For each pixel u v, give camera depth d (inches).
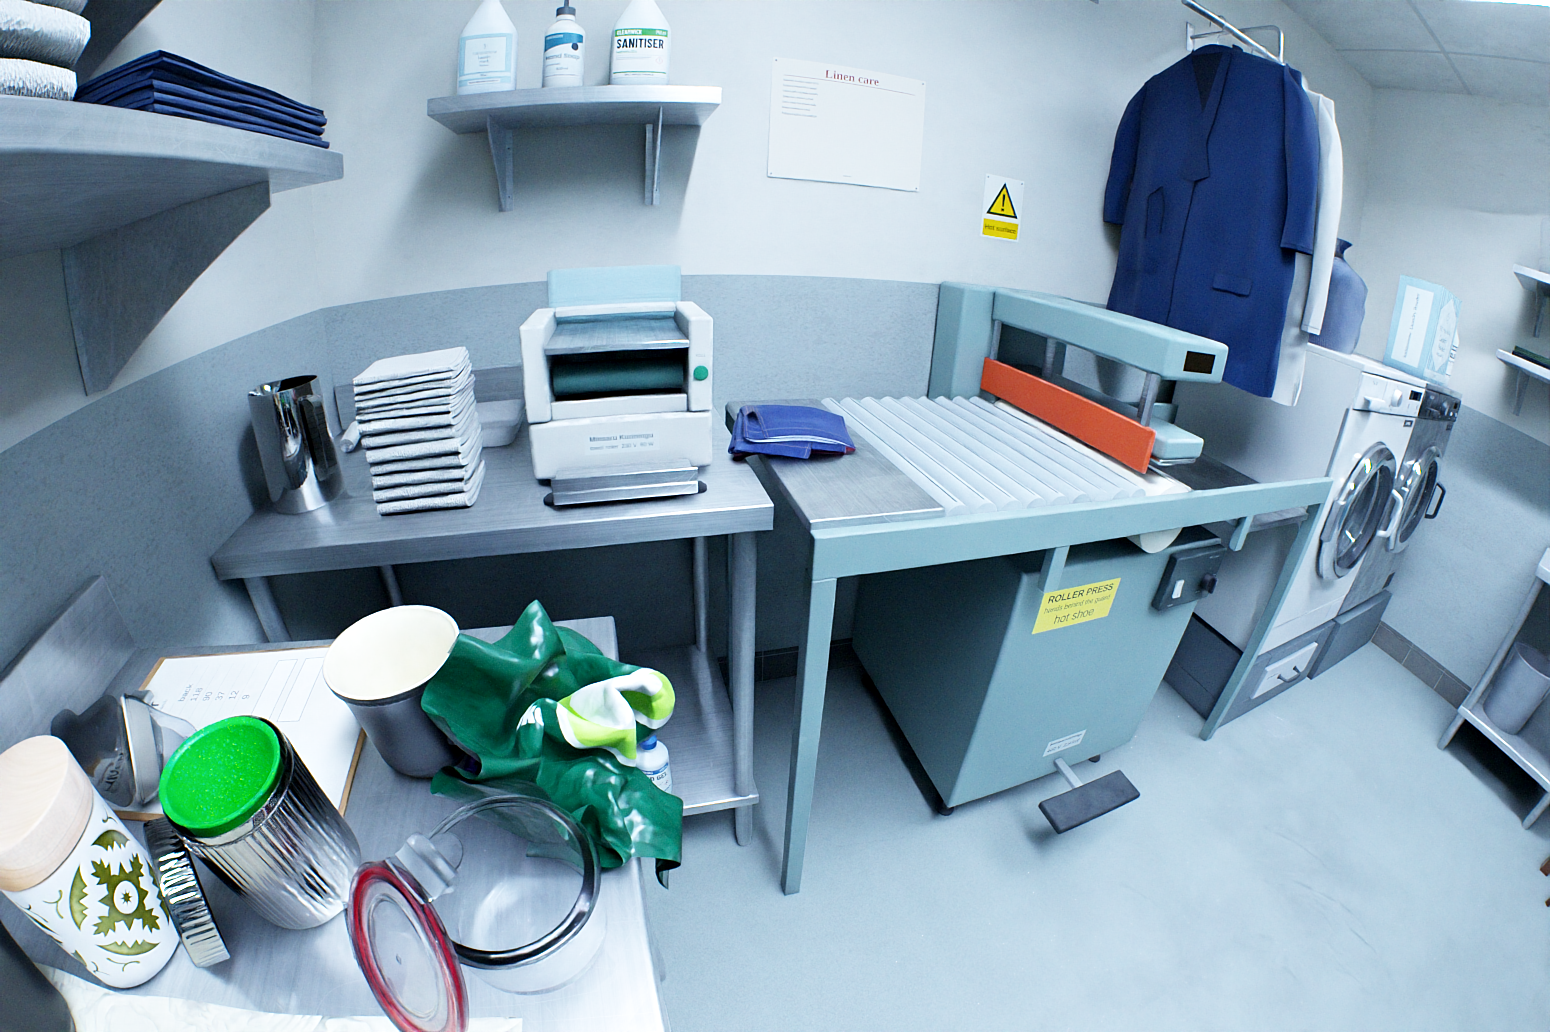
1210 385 58.75
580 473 31.98
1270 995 29.85
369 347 40.92
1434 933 27.96
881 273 50.85
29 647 9.91
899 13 39.68
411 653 15.74
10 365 9.36
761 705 65.37
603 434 32.42
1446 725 52.95
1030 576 37.29
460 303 41.97
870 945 40.08
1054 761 50.17
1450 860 34.35
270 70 23.65
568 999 9.70
